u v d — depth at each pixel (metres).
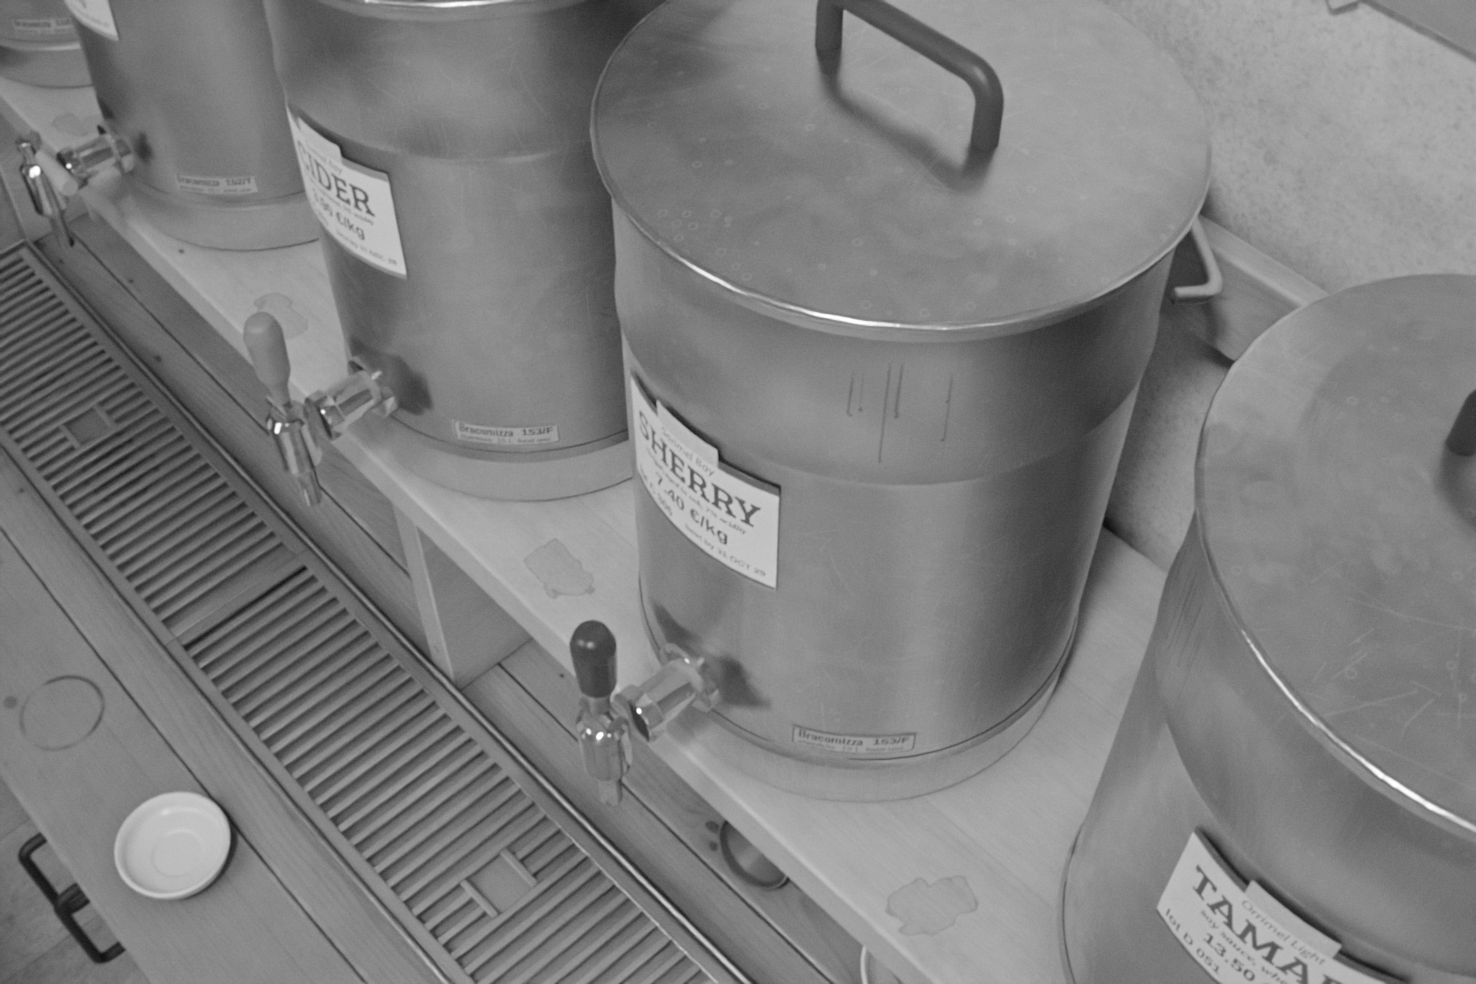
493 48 0.767
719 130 0.663
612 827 1.226
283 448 0.960
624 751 0.829
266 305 1.148
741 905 1.184
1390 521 0.529
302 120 0.859
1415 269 0.743
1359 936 0.542
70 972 1.969
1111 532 1.038
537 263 0.875
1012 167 0.645
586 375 0.952
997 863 0.867
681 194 0.642
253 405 1.508
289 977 1.145
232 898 1.185
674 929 1.152
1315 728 0.490
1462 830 0.466
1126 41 0.712
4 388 1.501
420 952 1.136
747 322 0.634
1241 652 0.529
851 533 0.707
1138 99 0.680
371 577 1.378
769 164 0.648
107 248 1.654
